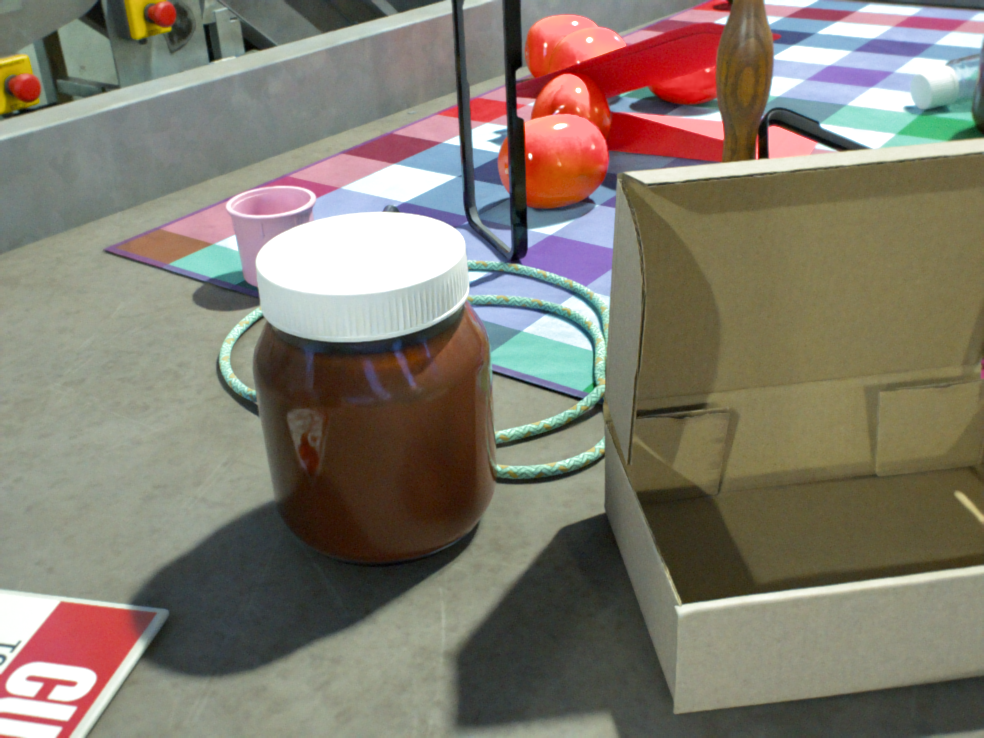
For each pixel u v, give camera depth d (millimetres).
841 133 819
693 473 419
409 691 348
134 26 1694
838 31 1107
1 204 678
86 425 500
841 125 836
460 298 374
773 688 332
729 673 327
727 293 384
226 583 399
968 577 320
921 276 391
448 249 376
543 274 610
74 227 721
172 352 560
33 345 574
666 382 409
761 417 421
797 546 397
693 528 409
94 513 440
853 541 398
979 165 362
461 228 687
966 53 1008
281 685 353
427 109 932
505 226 686
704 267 375
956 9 1179
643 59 777
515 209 611
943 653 333
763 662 326
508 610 379
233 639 373
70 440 490
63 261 672
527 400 503
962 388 415
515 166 599
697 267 375
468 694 346
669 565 392
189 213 736
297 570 403
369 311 350
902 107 870
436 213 711
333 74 860
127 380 536
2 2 1538
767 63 491
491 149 823
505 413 493
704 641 320
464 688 348
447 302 366
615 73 812
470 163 676
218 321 589
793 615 319
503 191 742
